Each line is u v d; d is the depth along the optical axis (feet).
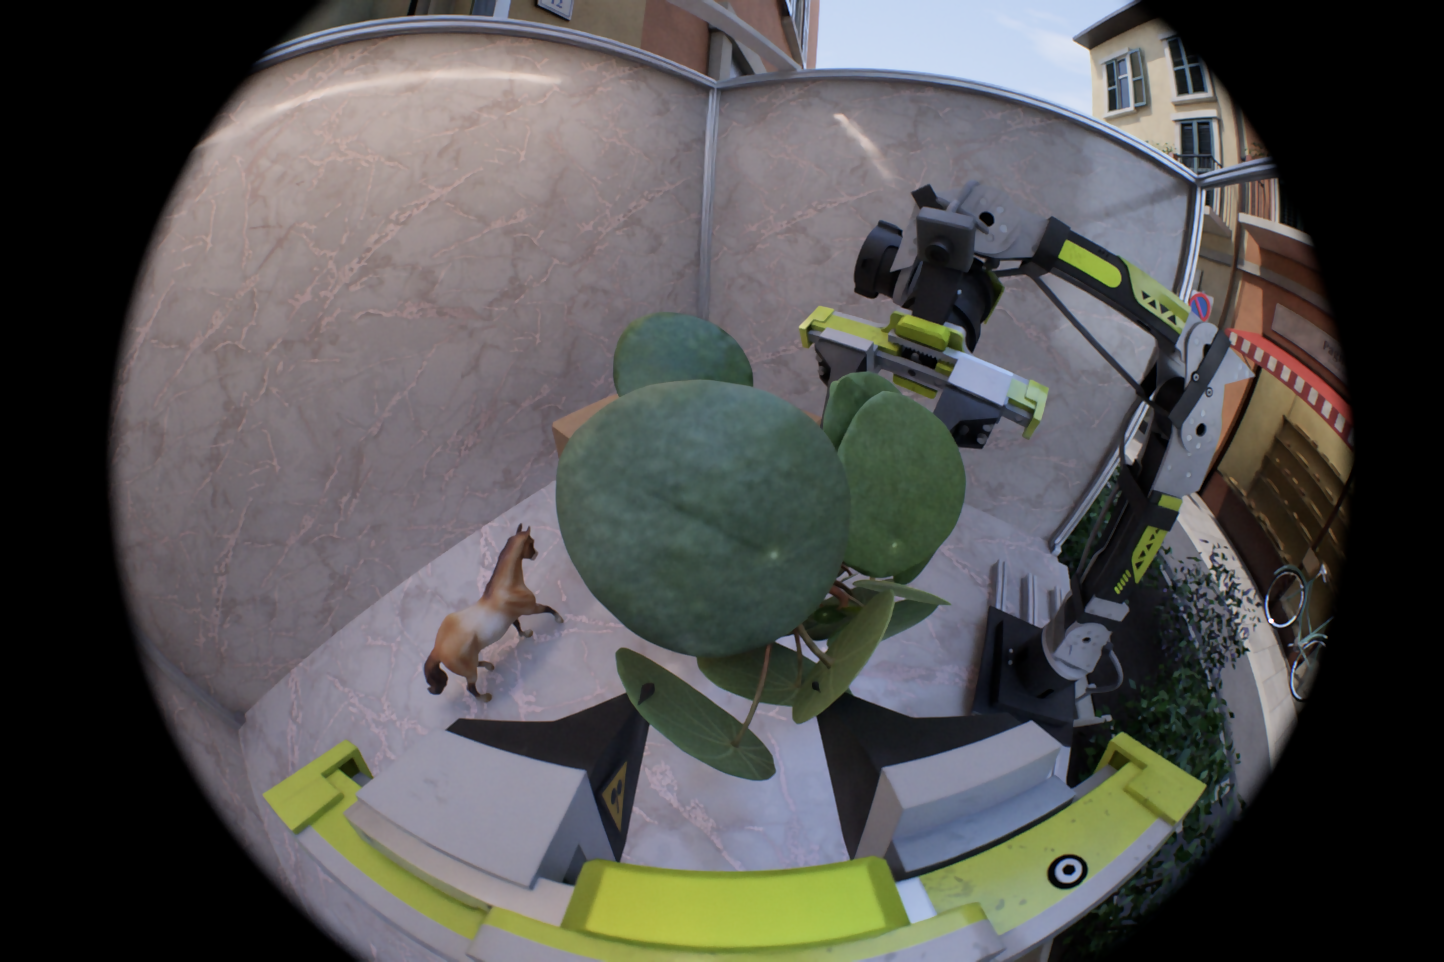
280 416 0.664
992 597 1.562
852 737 0.210
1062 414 1.557
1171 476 0.496
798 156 1.702
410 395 1.193
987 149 1.108
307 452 0.813
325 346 0.770
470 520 1.692
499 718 0.998
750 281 2.365
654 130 1.544
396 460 1.221
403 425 1.207
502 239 1.254
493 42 0.584
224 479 0.443
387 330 0.992
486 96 0.768
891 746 0.181
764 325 2.487
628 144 1.481
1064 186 0.961
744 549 0.278
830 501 0.295
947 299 0.629
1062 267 0.529
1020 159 1.031
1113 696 2.325
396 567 1.330
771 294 2.331
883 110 1.277
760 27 5.187
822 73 1.249
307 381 0.743
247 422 0.523
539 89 0.921
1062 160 0.881
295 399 0.712
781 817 0.834
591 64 0.998
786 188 1.865
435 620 1.265
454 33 0.421
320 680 0.784
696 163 1.931
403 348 1.087
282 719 0.499
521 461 1.882
